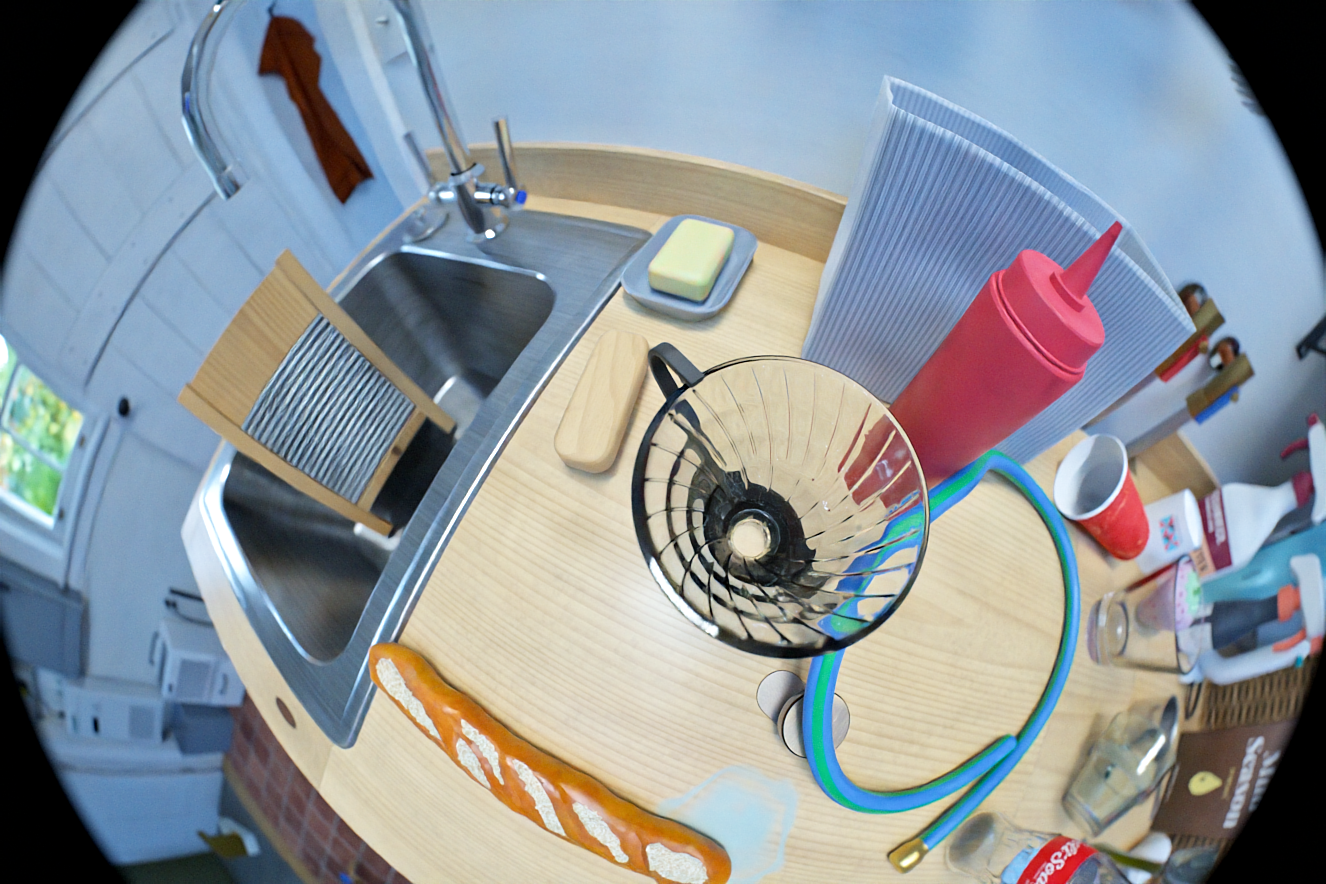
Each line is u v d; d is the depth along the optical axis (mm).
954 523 217
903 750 159
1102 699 136
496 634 199
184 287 447
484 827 145
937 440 147
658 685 188
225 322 641
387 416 443
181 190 288
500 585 212
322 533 401
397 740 166
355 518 418
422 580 209
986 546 208
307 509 382
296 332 296
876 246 160
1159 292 67
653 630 201
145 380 396
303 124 600
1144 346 92
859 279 182
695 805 156
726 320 290
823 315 218
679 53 207
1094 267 61
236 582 198
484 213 325
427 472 517
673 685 188
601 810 138
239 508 261
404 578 210
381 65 247
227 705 757
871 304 193
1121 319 95
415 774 157
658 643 198
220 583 198
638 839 130
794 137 240
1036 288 78
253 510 284
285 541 307
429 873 122
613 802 145
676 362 149
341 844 601
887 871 120
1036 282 78
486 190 296
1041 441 193
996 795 129
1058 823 96
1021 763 135
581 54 227
